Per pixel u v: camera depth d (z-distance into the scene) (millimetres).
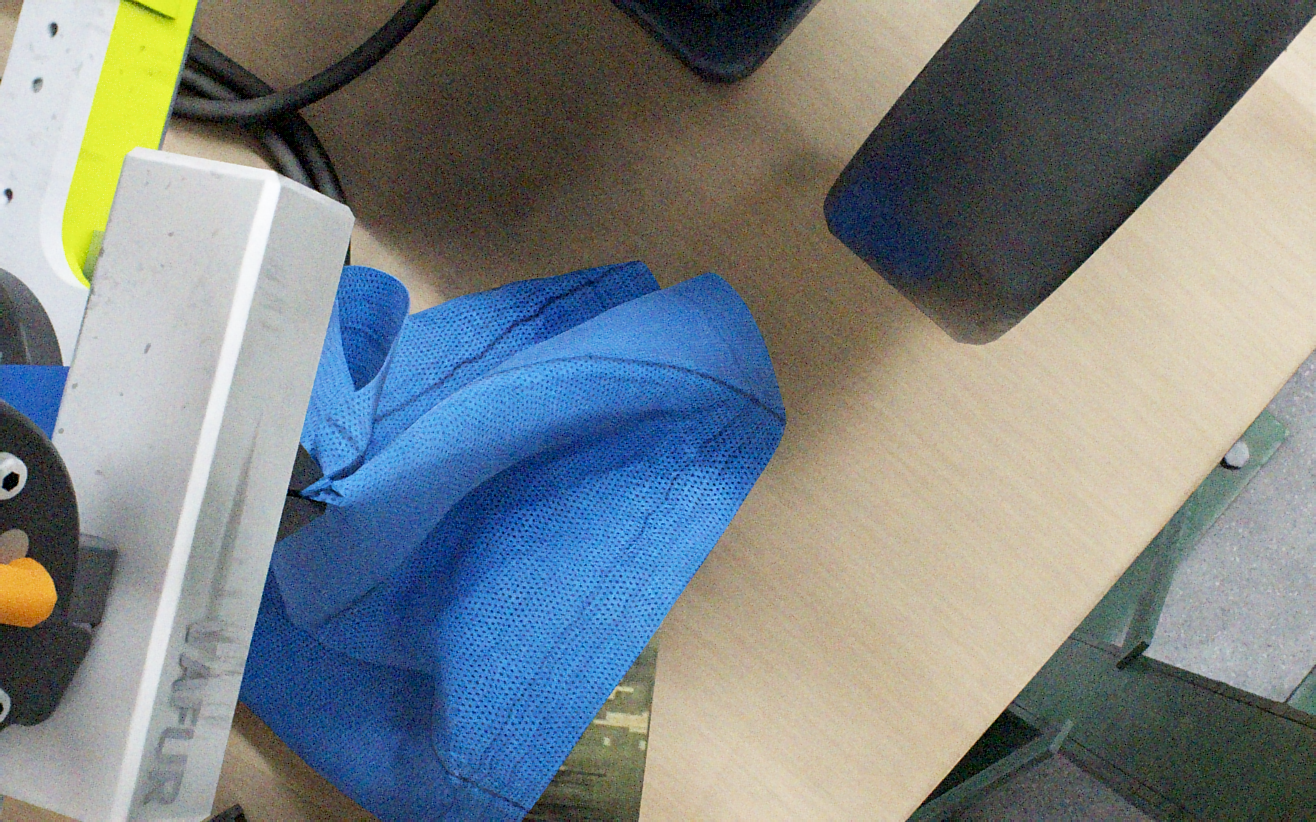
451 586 539
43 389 282
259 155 638
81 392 272
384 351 536
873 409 636
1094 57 414
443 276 637
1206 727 922
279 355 277
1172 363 638
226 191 269
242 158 638
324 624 558
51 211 342
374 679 591
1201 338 638
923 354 637
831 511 635
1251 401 638
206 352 267
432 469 457
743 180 639
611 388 506
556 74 639
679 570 541
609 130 639
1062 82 418
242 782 631
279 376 278
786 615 634
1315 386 1441
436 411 460
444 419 459
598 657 532
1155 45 410
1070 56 415
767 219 638
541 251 637
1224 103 412
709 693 633
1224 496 1433
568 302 624
